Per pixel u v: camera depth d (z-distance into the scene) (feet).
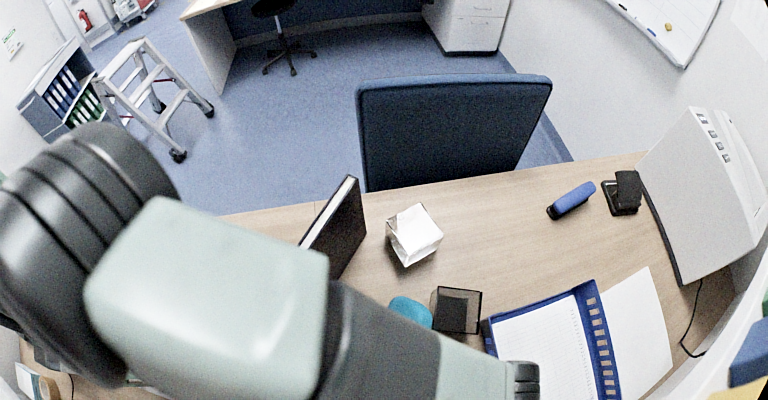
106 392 1.204
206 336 0.217
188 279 0.253
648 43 2.358
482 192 2.057
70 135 0.238
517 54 5.865
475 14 5.596
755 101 0.847
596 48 3.443
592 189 1.824
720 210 1.057
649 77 2.557
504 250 1.827
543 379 1.347
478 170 2.335
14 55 2.360
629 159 2.200
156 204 0.301
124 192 0.267
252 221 1.985
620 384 1.183
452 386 0.408
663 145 1.645
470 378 0.449
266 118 5.905
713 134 1.106
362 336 0.321
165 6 11.825
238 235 0.336
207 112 5.911
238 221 1.987
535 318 1.555
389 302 1.692
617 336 1.368
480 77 1.614
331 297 0.350
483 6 5.403
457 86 1.633
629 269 1.665
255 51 7.410
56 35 4.024
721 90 1.375
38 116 3.639
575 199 1.806
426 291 1.718
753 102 0.886
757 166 0.992
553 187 2.061
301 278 0.318
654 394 1.064
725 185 0.993
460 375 0.434
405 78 1.604
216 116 6.059
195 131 5.860
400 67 6.643
